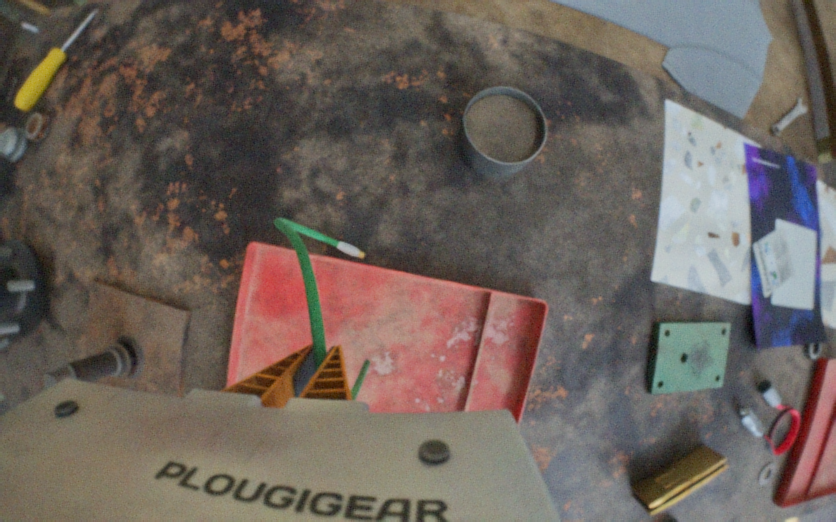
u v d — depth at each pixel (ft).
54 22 1.030
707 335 1.074
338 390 0.344
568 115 1.102
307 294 0.493
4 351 0.992
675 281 1.103
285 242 1.058
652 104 1.118
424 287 1.065
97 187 1.033
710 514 1.097
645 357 1.095
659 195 1.110
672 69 1.281
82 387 0.222
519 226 1.086
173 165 1.048
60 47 1.031
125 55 1.046
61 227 1.022
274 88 1.067
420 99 1.084
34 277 0.918
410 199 1.075
